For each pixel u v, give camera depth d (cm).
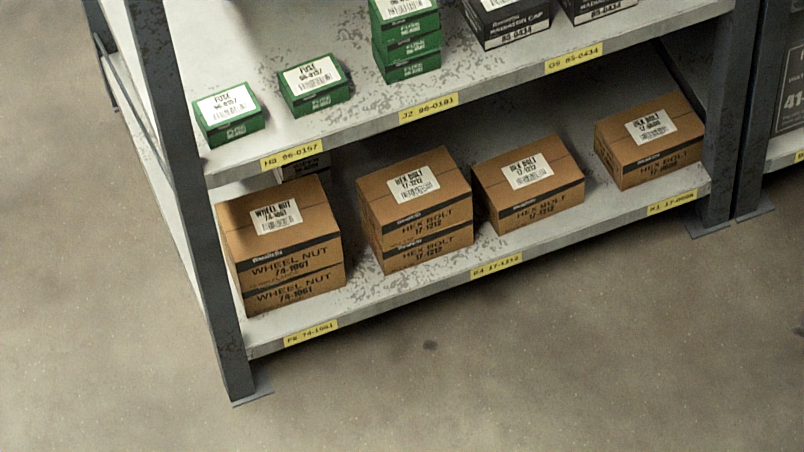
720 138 252.8
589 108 268.8
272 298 249.6
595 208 258.6
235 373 252.2
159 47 198.7
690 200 261.9
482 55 225.9
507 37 225.6
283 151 219.6
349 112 221.9
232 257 240.3
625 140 257.5
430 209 245.9
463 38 227.6
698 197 262.1
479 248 255.8
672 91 269.7
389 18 216.1
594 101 269.5
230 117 217.9
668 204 260.5
